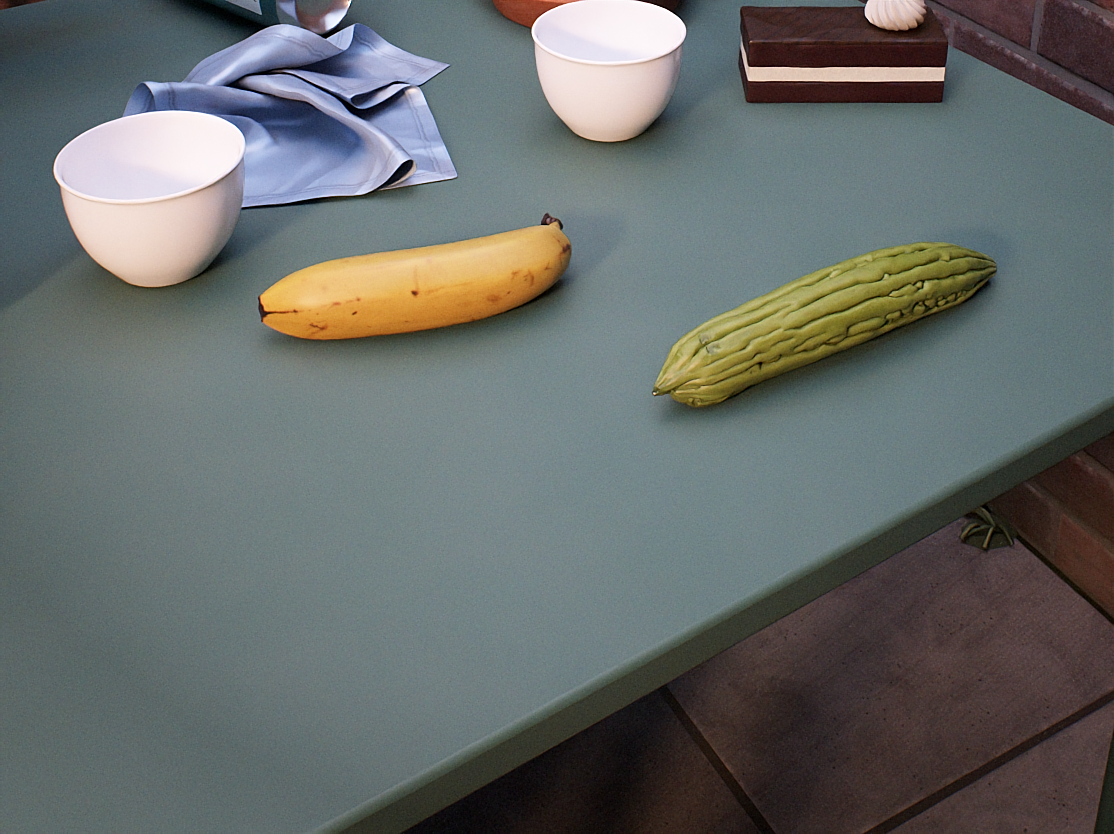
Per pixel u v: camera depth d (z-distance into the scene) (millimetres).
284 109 862
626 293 722
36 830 458
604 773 1318
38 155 837
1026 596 1511
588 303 714
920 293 681
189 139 757
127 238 687
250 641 525
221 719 496
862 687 1406
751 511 588
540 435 627
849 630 1468
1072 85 1392
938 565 1548
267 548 566
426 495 593
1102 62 1349
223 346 680
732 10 1033
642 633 531
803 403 648
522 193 806
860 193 811
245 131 840
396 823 476
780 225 780
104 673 512
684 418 638
